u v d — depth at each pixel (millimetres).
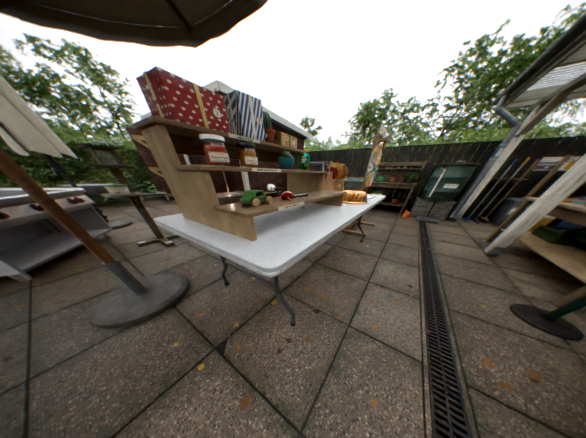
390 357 716
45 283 1125
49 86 11733
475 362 705
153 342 755
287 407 556
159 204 3790
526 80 1752
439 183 2697
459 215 2992
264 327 841
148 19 943
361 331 834
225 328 831
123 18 930
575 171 1132
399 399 582
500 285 1216
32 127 1497
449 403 576
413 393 599
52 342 744
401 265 1455
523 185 2629
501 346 775
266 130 727
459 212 2972
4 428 497
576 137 2170
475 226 2672
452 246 1880
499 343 788
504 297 1094
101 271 1267
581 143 2174
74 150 3180
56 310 911
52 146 1612
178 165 464
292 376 641
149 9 901
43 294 1024
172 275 1157
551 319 880
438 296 1099
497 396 597
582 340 813
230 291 1088
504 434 509
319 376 643
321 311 950
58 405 547
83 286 1101
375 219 2951
